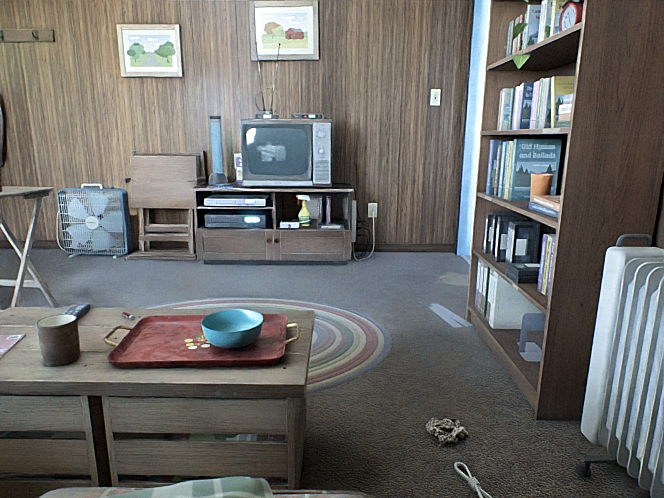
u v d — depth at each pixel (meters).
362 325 2.326
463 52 3.493
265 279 3.091
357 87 3.563
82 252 3.692
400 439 1.459
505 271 1.933
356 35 3.478
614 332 1.215
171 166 3.556
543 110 1.687
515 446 1.429
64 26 3.498
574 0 1.506
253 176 3.243
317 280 3.075
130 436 1.143
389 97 3.576
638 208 1.392
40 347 1.059
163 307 2.559
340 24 3.463
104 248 3.625
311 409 1.617
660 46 1.287
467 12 3.431
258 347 1.159
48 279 3.068
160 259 3.529
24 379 1.007
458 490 1.249
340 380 1.799
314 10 3.421
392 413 1.596
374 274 3.216
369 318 2.417
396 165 3.694
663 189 1.387
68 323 1.059
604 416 1.270
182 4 3.449
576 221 1.404
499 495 1.232
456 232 3.726
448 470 1.324
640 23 1.275
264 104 3.288
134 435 1.165
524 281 1.768
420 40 3.479
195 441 1.054
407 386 1.770
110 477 1.140
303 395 1.001
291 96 3.587
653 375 1.101
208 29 3.486
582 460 1.275
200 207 3.324
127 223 3.624
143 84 3.585
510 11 2.059
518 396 1.705
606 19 1.274
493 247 2.194
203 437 1.359
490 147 2.109
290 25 3.458
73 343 1.076
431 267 3.397
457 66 3.516
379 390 1.741
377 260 3.583
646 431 1.133
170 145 3.688
